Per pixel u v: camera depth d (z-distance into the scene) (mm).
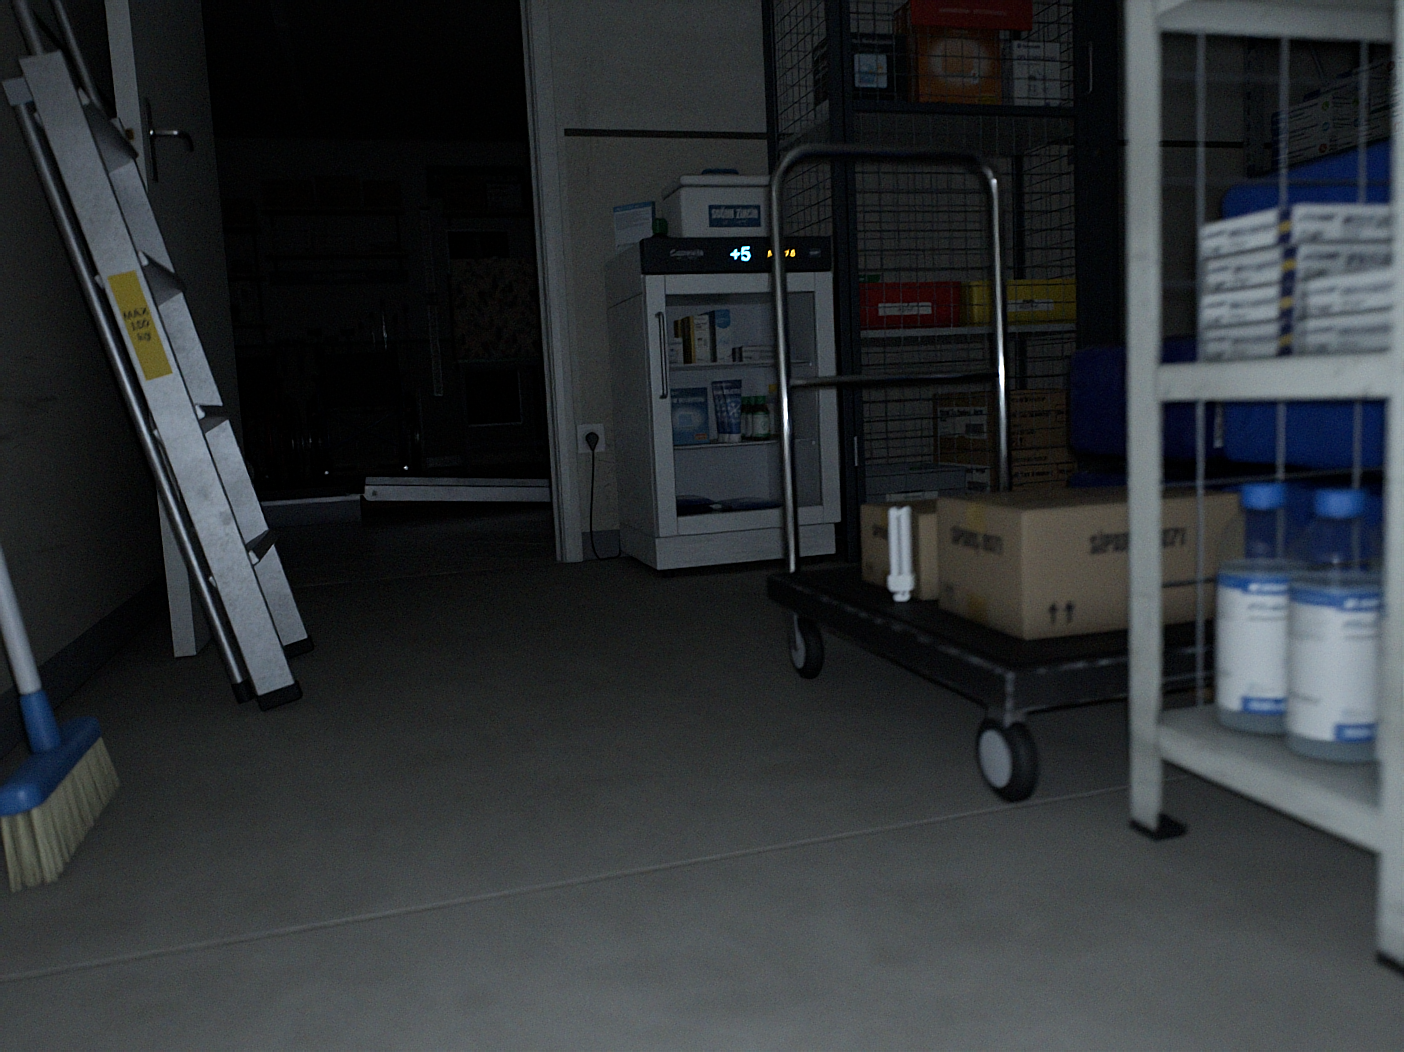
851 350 2934
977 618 1370
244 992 903
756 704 1670
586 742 1525
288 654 2126
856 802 1253
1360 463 1300
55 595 1904
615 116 3195
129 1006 891
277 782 1422
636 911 1012
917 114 2935
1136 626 1108
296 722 1698
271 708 1768
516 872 1110
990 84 3065
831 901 1013
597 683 1843
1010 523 1275
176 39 2488
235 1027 852
